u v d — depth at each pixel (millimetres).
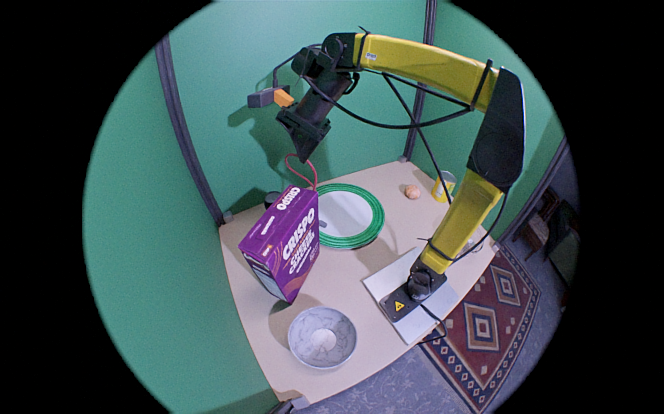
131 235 110
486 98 107
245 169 507
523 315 836
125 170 109
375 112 581
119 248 86
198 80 256
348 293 435
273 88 290
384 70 179
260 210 605
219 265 416
